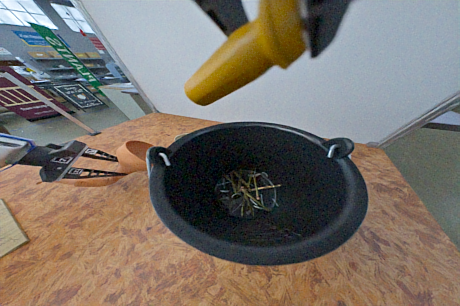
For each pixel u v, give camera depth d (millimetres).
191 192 237
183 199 184
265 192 383
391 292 215
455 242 768
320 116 562
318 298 212
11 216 346
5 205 376
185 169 252
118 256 269
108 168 507
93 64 5571
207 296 219
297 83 491
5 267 261
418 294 212
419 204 340
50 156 253
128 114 2310
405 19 294
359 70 394
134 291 227
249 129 320
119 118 2860
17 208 373
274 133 303
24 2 3926
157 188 153
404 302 206
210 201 316
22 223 335
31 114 2824
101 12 571
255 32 51
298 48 50
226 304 211
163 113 1066
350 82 426
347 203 133
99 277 243
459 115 565
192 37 506
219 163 388
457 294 211
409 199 353
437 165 1304
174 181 198
